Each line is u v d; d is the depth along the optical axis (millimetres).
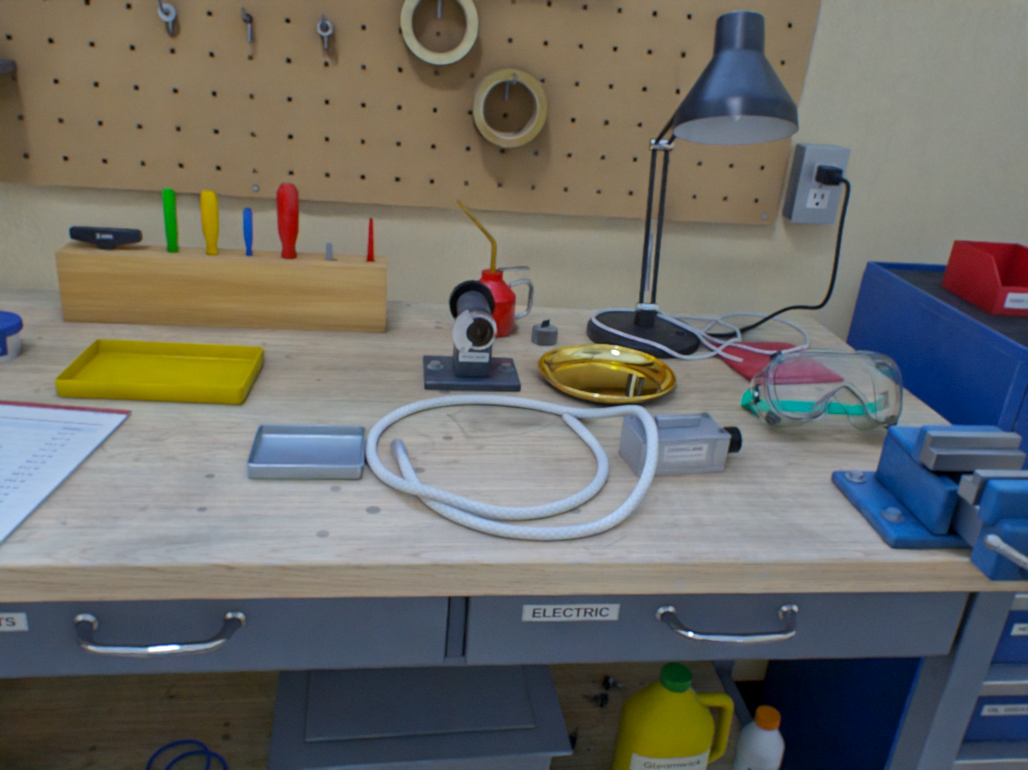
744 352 1254
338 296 1204
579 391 1056
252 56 1210
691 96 945
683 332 1271
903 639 923
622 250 1407
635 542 795
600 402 1063
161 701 1440
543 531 781
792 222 1425
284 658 832
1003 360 1119
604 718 1485
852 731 1453
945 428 833
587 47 1255
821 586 808
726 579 791
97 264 1146
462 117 1272
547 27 1238
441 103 1261
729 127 1036
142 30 1176
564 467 915
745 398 1072
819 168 1336
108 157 1234
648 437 878
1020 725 1357
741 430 1035
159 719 1405
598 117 1297
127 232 1157
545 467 911
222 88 1217
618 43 1259
